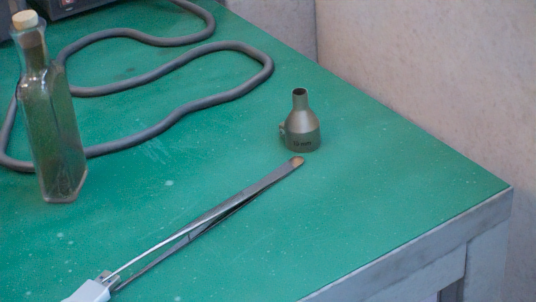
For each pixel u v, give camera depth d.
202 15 0.821
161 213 0.586
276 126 0.663
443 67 0.818
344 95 0.692
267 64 0.727
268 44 0.773
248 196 0.585
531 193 0.776
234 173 0.617
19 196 0.615
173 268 0.540
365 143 0.635
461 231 0.568
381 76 0.912
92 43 0.805
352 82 0.965
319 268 0.529
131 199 0.602
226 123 0.672
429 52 0.828
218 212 0.568
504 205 0.584
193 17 0.832
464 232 0.571
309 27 0.977
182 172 0.623
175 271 0.537
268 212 0.578
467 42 0.775
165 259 0.547
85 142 0.666
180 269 0.538
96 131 0.678
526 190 0.781
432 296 0.596
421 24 0.822
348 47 0.945
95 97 0.722
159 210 0.589
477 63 0.774
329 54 0.984
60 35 0.826
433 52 0.823
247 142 0.648
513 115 0.759
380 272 0.539
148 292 0.523
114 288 0.524
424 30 0.822
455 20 0.778
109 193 0.609
